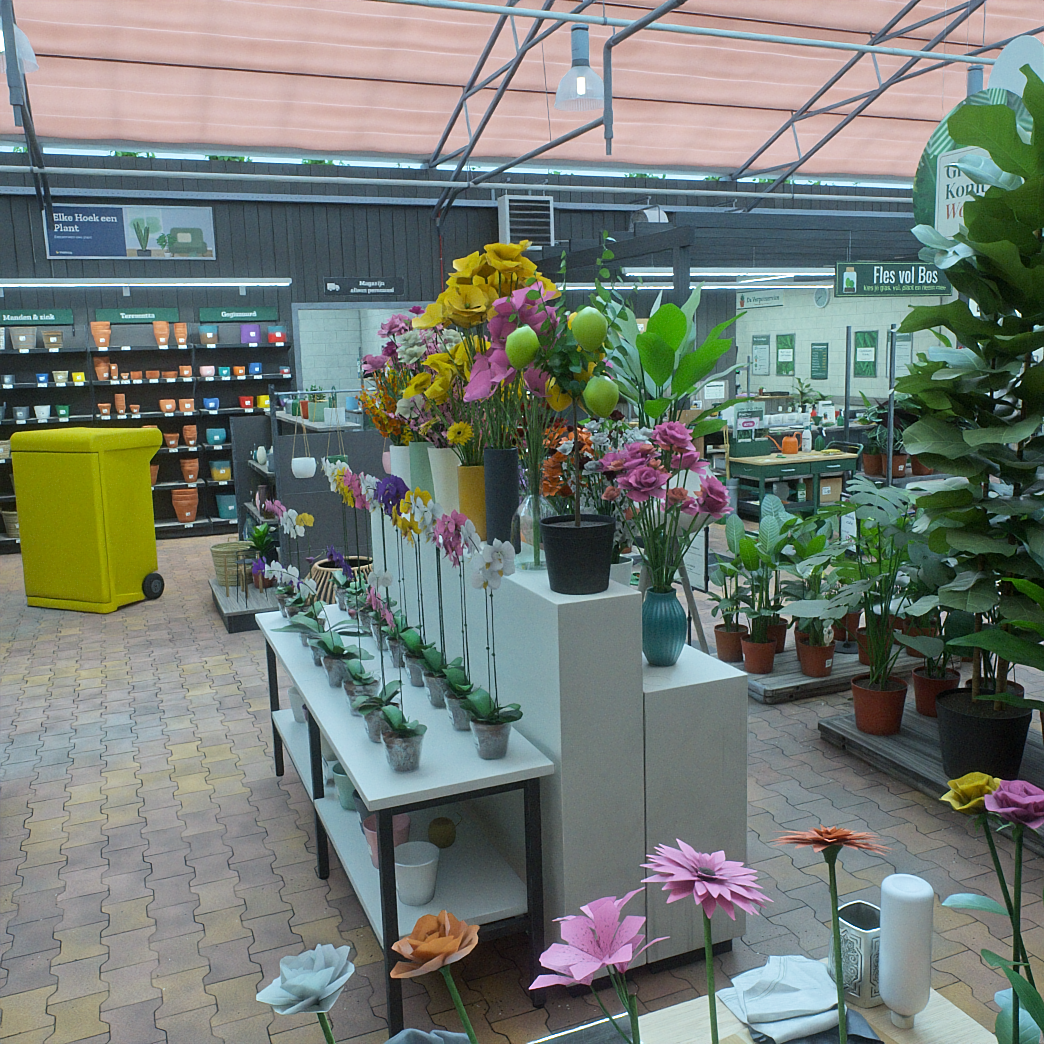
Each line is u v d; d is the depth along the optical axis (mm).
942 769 4023
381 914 2717
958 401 3858
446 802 2576
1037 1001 685
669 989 2836
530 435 2923
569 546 2629
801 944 3029
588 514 2805
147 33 8549
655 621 2889
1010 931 3062
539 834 2690
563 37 9542
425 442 3936
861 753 4320
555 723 2662
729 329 13001
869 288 8600
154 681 5702
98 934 3197
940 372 3623
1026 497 3642
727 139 11864
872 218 8492
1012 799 810
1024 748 4203
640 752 2744
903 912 1275
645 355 4106
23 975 2994
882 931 1308
